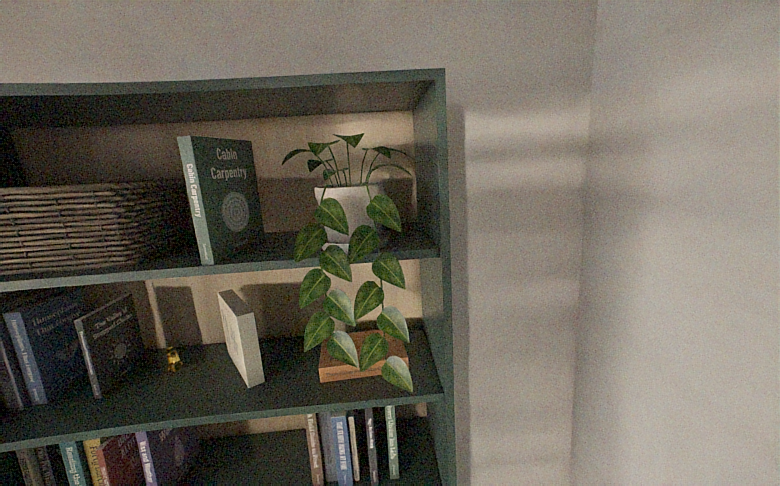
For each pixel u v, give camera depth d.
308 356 0.888
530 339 1.087
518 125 0.944
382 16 0.867
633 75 0.789
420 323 1.015
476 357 1.089
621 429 0.922
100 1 0.827
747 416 0.610
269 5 0.847
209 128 0.867
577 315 1.079
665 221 0.730
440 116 0.585
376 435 0.942
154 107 0.661
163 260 0.690
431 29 0.880
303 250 0.564
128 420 0.701
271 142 0.882
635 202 0.807
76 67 0.853
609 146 0.880
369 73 0.564
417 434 1.012
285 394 0.743
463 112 0.928
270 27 0.857
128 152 0.868
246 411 0.698
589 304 1.014
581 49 0.912
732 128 0.592
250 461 0.959
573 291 1.060
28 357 0.756
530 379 1.118
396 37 0.879
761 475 0.602
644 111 0.764
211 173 0.630
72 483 0.819
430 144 0.664
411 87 0.623
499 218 0.997
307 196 0.917
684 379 0.719
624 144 0.829
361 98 0.697
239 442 1.028
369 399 0.710
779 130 0.531
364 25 0.868
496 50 0.899
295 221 0.929
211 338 0.986
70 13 0.830
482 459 1.174
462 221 0.992
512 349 1.090
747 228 0.579
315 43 0.870
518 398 1.131
